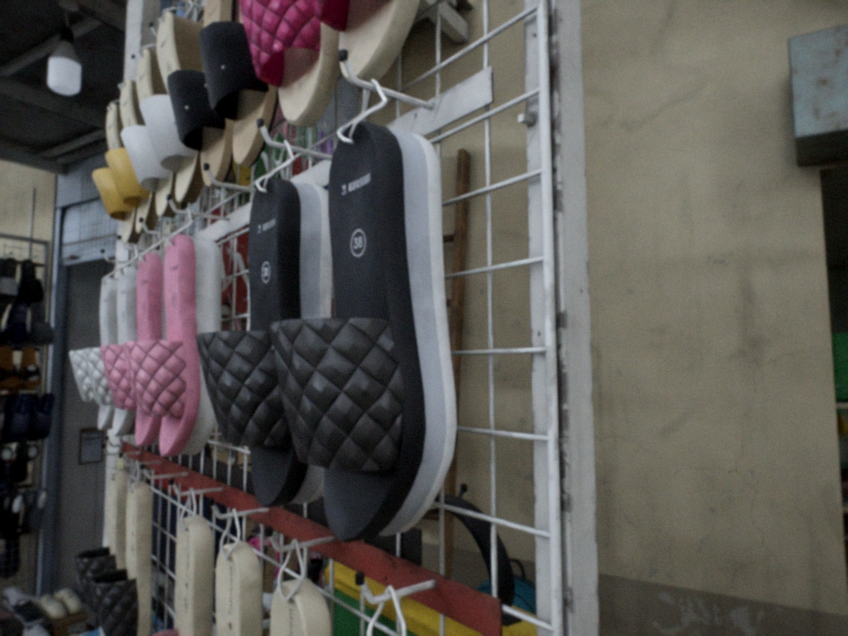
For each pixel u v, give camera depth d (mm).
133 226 1048
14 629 3267
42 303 4125
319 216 477
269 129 600
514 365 2305
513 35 2418
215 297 680
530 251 353
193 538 653
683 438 1968
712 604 1885
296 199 467
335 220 389
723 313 1933
